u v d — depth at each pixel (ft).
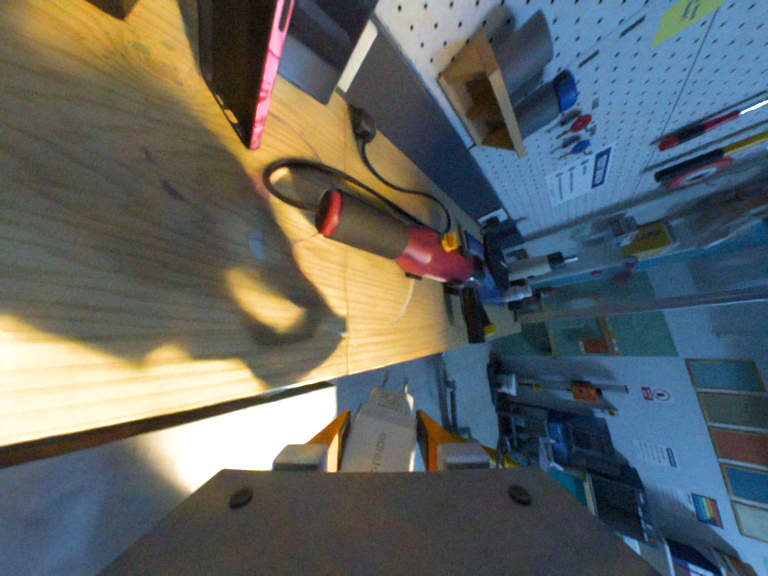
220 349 0.416
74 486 0.462
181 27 0.482
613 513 5.998
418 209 1.246
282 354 0.504
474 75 0.794
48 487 0.435
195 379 0.376
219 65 0.467
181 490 0.598
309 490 0.187
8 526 0.384
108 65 0.367
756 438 4.497
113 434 0.583
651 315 6.268
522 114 0.935
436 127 1.109
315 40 0.611
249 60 0.407
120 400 0.303
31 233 0.271
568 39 0.802
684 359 5.627
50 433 0.249
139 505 0.530
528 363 8.978
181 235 0.408
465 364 7.293
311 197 0.678
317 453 0.247
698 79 0.935
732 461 4.728
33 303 0.261
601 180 1.718
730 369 4.957
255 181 0.549
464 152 1.286
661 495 5.580
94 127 0.340
